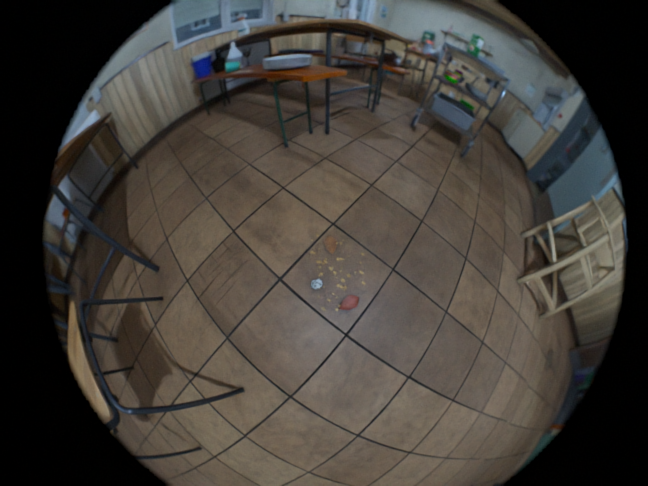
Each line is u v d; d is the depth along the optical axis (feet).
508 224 2.810
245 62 3.543
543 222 2.572
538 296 2.084
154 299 1.398
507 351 1.615
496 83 4.155
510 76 3.091
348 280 2.005
